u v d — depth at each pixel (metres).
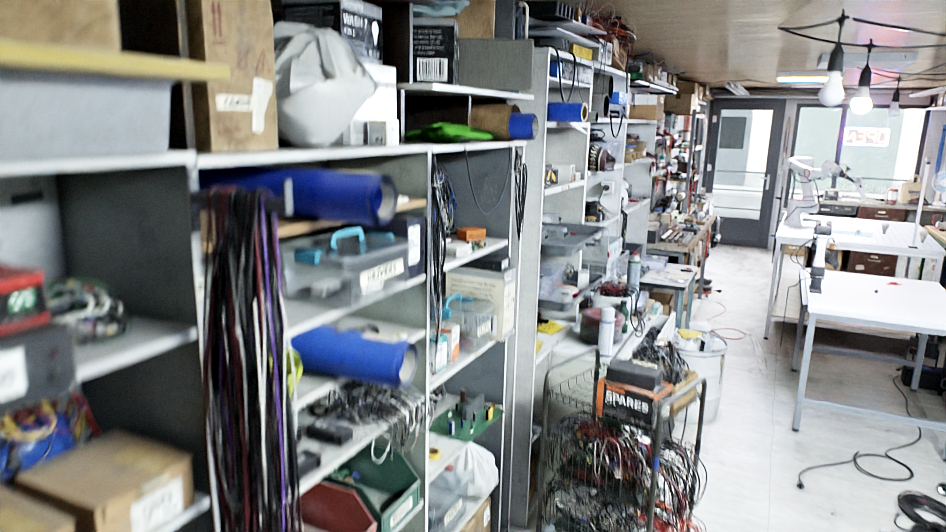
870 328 5.135
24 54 0.698
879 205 7.304
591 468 2.198
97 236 1.182
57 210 1.212
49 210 1.198
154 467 1.095
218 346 1.081
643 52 4.976
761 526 2.937
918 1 2.751
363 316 1.966
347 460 2.066
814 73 6.263
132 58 0.819
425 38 1.830
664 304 5.114
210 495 1.136
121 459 1.117
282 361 1.081
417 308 1.874
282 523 1.103
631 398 2.025
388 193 1.339
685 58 5.349
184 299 1.112
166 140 0.985
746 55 5.016
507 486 2.725
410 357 1.490
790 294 6.117
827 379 4.669
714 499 3.140
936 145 8.429
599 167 3.111
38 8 0.769
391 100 1.700
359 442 1.628
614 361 2.121
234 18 1.140
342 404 1.779
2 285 0.787
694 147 6.603
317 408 1.811
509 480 2.715
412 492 1.922
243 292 1.082
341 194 1.283
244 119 1.190
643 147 4.339
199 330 1.112
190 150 1.111
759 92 9.029
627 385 2.048
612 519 2.214
